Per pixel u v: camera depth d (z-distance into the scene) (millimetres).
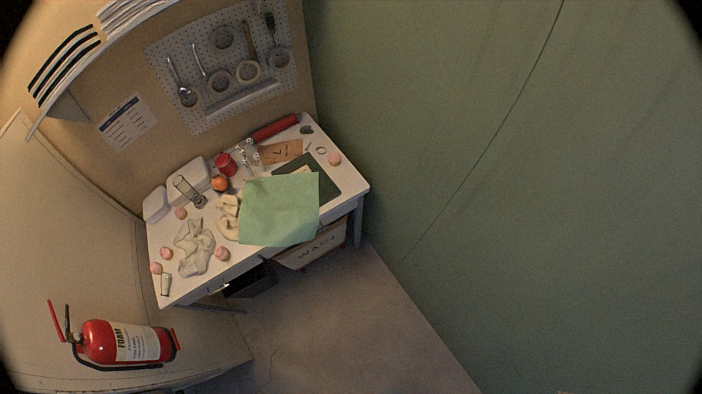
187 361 667
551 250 355
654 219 112
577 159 234
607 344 214
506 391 775
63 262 251
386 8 388
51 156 239
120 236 643
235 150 1036
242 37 629
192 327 878
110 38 189
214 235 814
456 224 651
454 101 420
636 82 79
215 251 731
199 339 869
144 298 640
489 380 927
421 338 1397
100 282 412
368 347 1375
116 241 602
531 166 331
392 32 432
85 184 460
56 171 273
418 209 820
